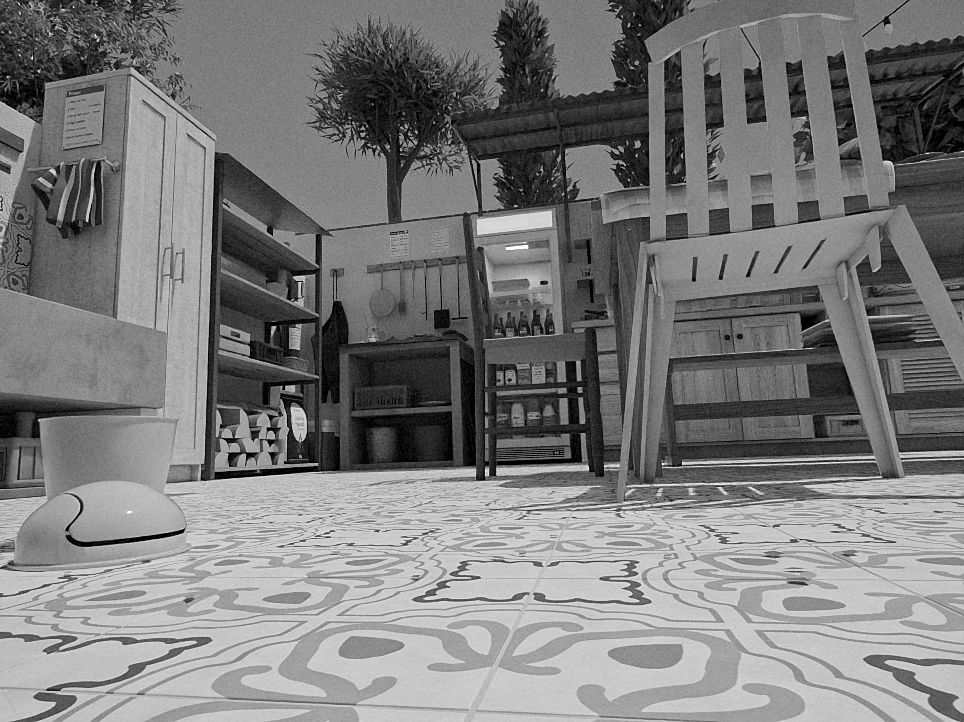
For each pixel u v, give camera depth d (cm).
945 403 238.6
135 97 262.5
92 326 201.0
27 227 256.1
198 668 23.8
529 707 19.0
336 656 24.6
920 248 89.6
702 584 34.9
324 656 24.6
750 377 370.8
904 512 65.0
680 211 153.3
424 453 422.0
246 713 19.4
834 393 410.9
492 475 217.0
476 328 190.7
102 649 26.7
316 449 411.1
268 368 363.7
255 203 395.1
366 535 62.7
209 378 303.9
